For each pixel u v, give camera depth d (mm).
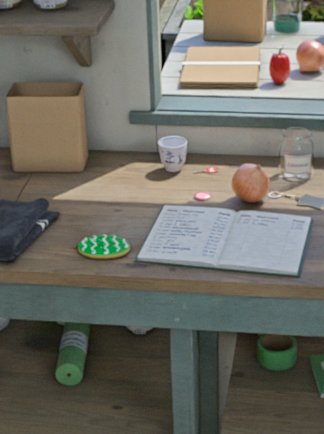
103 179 2305
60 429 2242
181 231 2061
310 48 2511
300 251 1979
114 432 2227
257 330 1956
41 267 1981
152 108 2374
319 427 2214
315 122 2315
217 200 2197
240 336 2526
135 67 2335
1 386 2383
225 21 2755
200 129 2381
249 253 1974
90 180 2303
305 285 1890
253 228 2059
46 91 2350
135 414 2278
